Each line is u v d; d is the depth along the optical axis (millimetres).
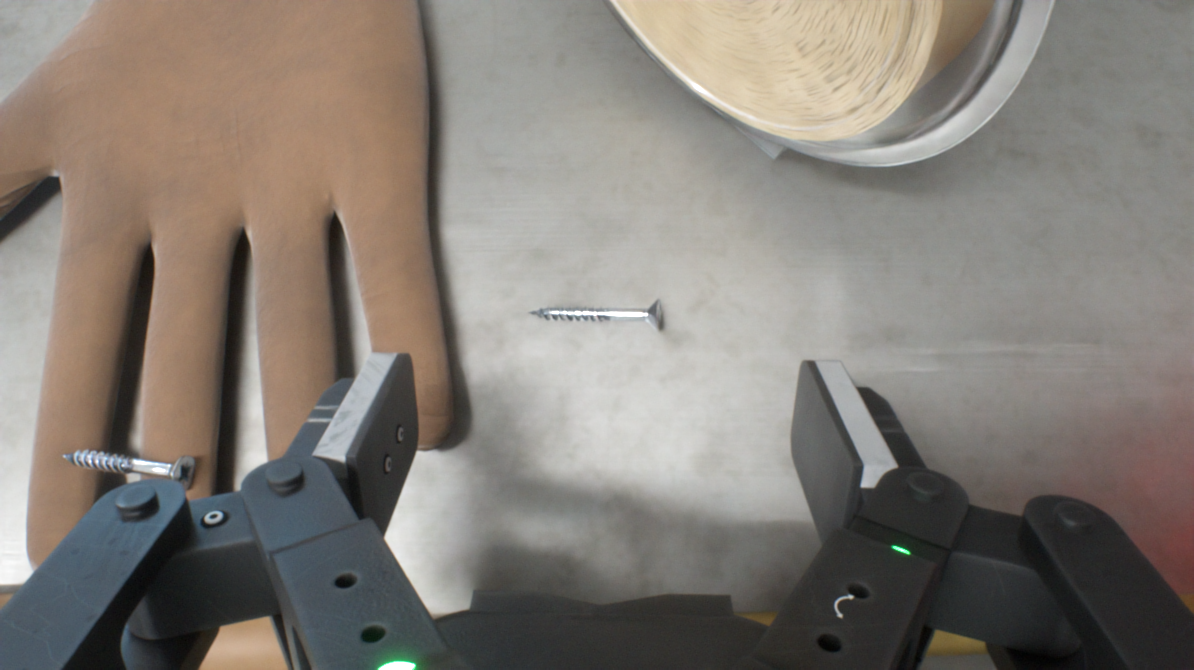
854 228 202
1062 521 106
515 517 182
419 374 185
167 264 200
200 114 215
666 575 175
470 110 222
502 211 210
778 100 179
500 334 198
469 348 197
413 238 198
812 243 201
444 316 201
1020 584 108
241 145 211
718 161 211
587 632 91
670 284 200
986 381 185
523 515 182
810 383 147
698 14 181
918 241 199
